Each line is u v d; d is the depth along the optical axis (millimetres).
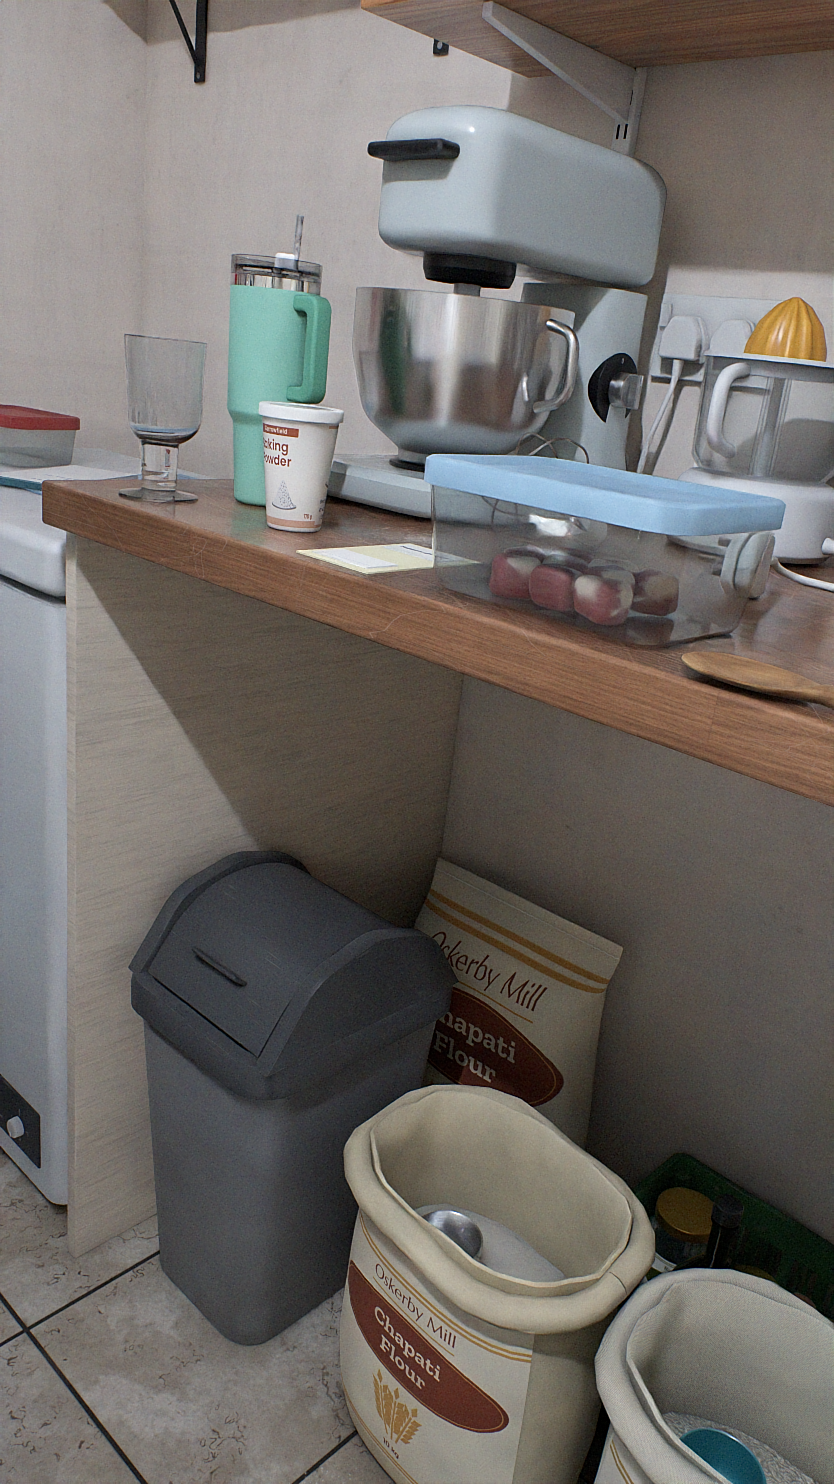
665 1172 1309
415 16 1065
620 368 1136
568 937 1325
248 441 956
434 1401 989
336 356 1560
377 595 716
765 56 1080
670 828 1312
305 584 764
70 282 1757
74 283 1762
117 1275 1287
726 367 924
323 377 920
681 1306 932
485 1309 906
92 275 1779
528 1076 1312
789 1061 1257
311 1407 1154
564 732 1397
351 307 1523
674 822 1307
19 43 1594
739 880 1260
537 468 734
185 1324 1233
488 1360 945
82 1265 1294
